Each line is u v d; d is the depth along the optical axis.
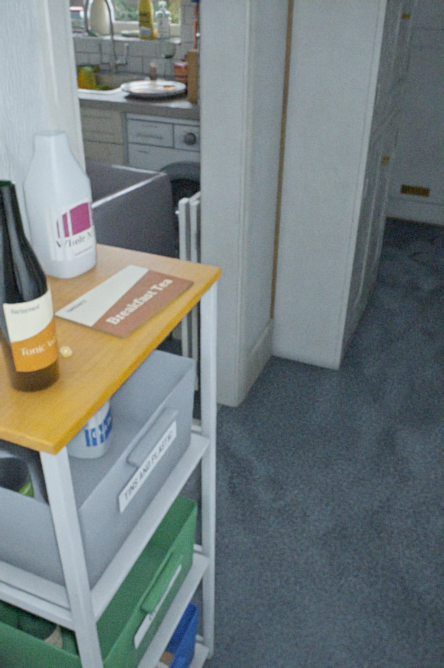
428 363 2.535
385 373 2.472
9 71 0.859
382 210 2.806
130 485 0.845
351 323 2.561
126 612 1.146
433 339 2.693
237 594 1.616
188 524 1.130
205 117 1.780
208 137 1.806
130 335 0.773
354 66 1.914
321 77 1.968
